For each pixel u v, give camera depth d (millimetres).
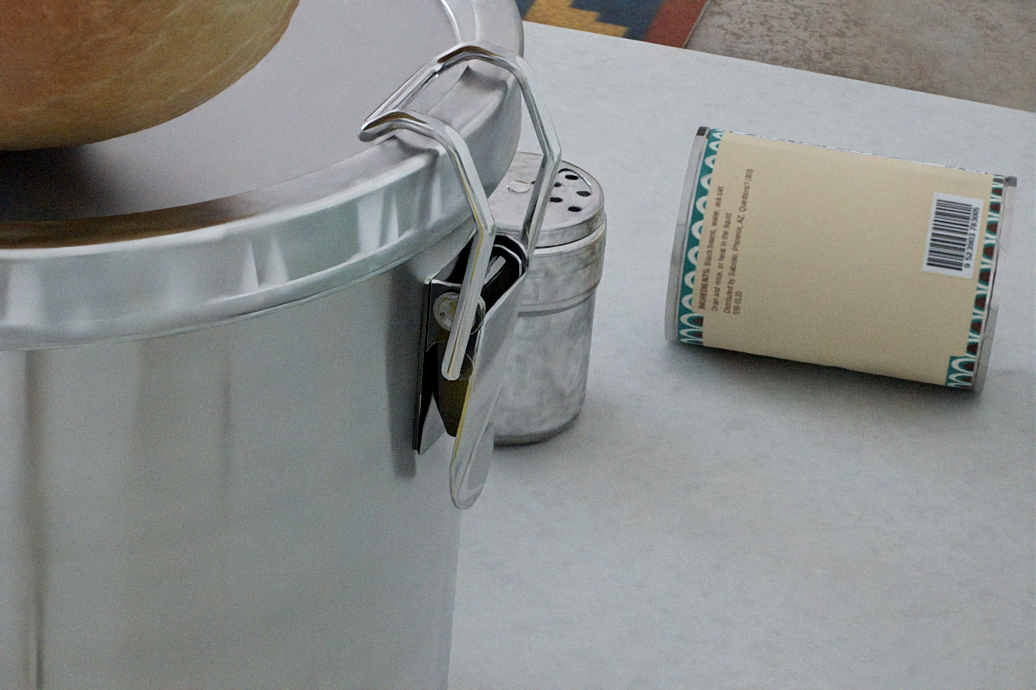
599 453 975
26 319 510
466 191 551
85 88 495
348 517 579
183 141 561
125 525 544
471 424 592
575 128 1191
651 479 963
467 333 568
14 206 533
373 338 563
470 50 579
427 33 614
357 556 587
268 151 560
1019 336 1068
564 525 935
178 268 516
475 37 596
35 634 550
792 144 1017
